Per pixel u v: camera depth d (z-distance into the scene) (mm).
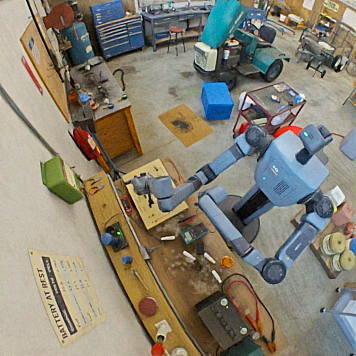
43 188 592
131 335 588
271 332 805
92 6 2583
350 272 1637
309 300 1551
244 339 776
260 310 883
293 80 3529
